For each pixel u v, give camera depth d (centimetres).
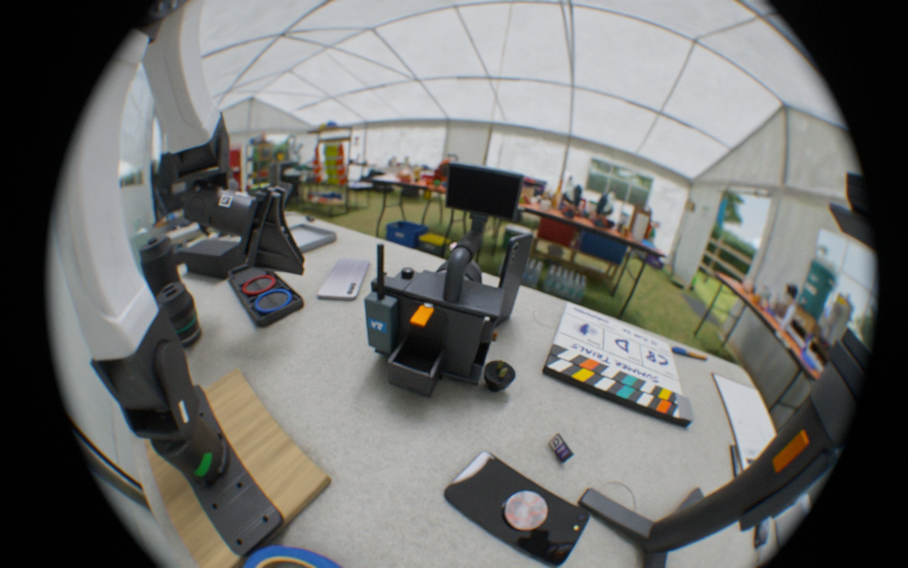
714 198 243.8
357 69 344.0
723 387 27.2
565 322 44.0
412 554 10.5
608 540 10.7
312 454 16.7
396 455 19.2
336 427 20.3
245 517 6.9
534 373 32.1
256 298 33.8
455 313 24.3
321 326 33.5
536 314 46.3
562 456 20.0
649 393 27.0
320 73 351.4
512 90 346.5
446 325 25.2
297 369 25.4
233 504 7.2
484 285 28.3
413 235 256.7
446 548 11.5
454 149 548.9
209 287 33.7
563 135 427.5
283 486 11.7
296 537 8.7
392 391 26.3
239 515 6.7
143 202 55.5
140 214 48.6
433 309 24.1
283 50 183.4
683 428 21.6
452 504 15.5
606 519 12.5
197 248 35.4
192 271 35.6
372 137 632.8
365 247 63.6
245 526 6.2
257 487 9.9
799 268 62.0
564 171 462.3
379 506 14.1
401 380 23.8
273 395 20.9
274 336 29.0
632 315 204.3
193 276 35.0
